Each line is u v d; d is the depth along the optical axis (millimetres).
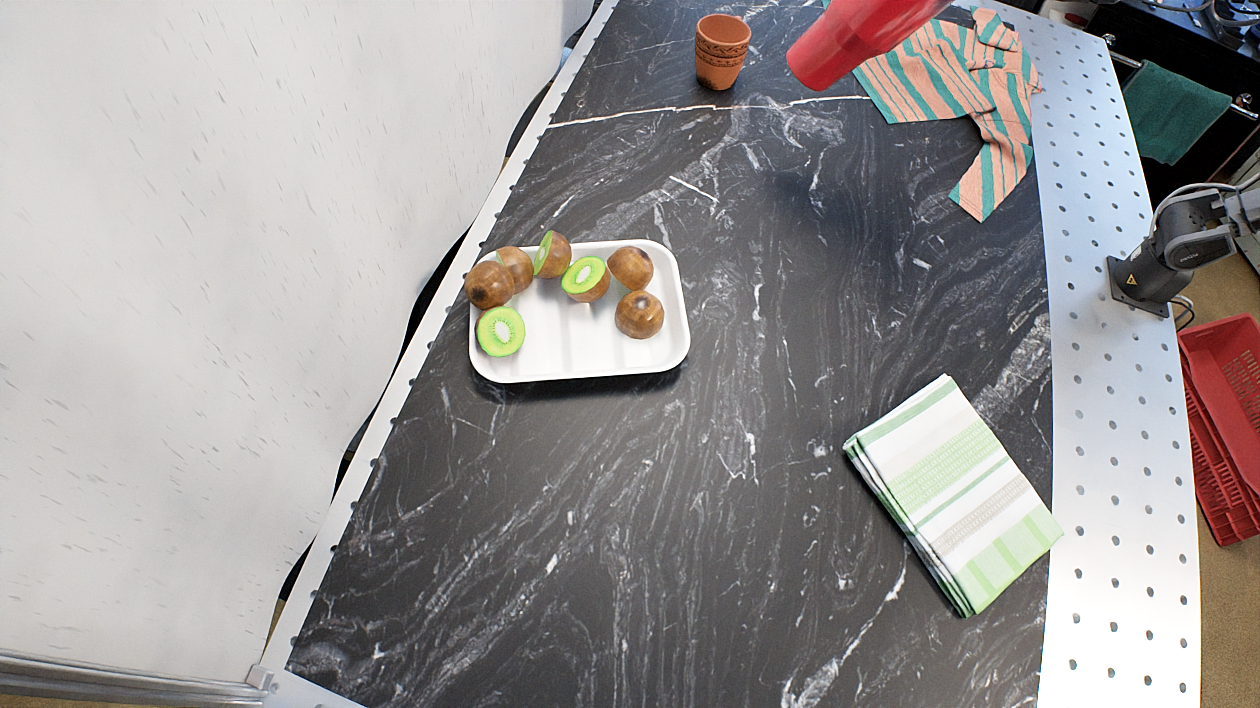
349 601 621
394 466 690
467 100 723
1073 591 620
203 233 404
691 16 1074
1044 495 671
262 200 446
